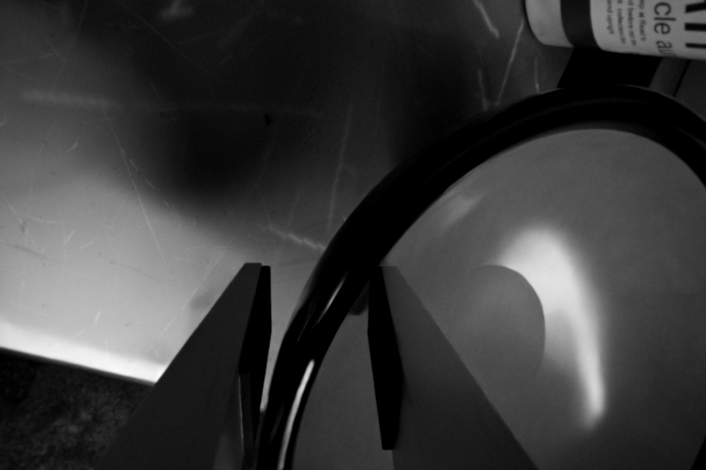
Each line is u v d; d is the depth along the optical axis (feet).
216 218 0.606
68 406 3.490
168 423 0.208
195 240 0.595
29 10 0.424
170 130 0.536
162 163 0.541
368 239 0.256
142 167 0.527
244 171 0.614
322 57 0.644
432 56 0.787
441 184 0.259
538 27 0.925
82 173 0.489
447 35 0.797
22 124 0.444
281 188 0.660
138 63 0.495
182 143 0.549
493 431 0.214
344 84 0.682
